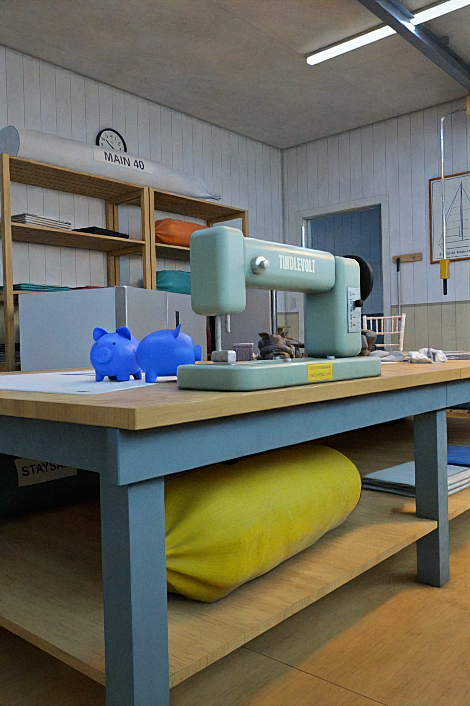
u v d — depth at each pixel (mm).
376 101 5551
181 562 1145
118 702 899
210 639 1047
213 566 1149
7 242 3837
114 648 902
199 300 1074
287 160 6823
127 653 882
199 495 1197
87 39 4302
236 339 4486
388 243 6026
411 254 5860
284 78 5019
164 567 921
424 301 5808
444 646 1376
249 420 1038
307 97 5420
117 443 828
